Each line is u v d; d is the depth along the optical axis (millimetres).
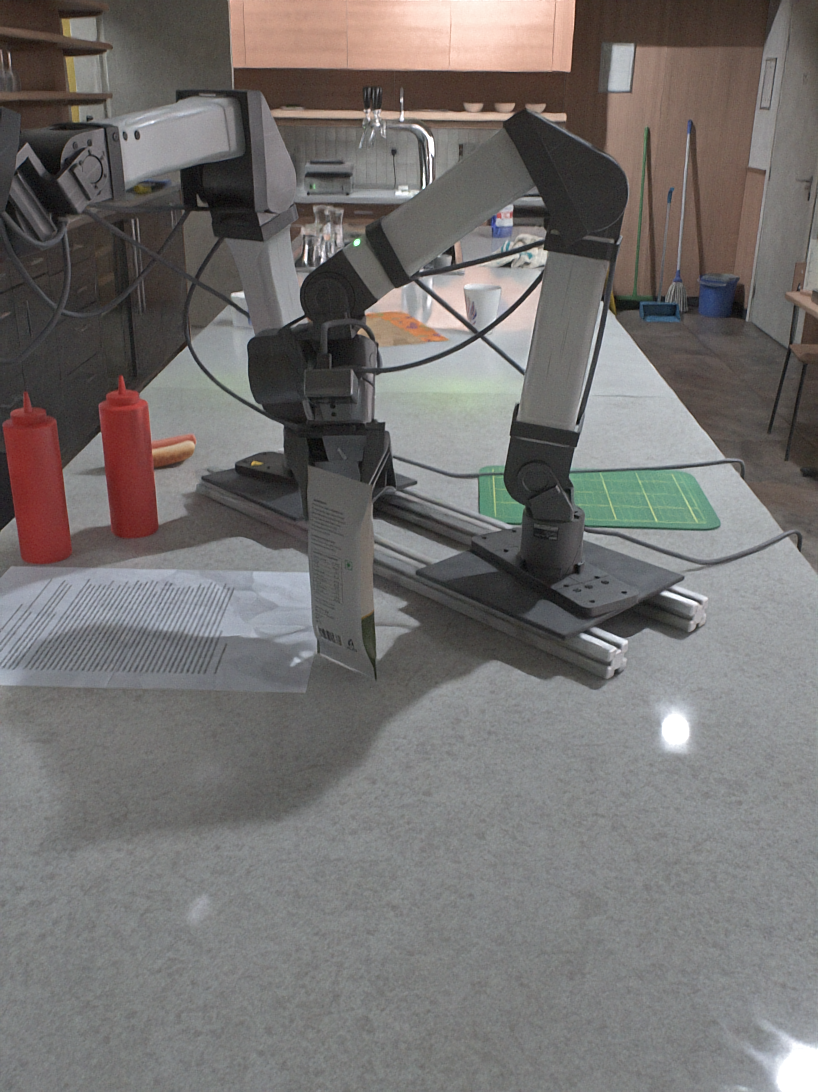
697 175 7837
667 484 1451
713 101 7642
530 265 3272
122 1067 578
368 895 704
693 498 1401
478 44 7239
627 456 1571
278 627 1055
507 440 1637
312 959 652
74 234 4416
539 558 1060
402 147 7825
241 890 707
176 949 658
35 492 1155
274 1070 578
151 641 1025
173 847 746
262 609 1091
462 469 1508
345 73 7641
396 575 1148
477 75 7623
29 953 654
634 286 8002
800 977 643
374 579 1162
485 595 1044
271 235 1140
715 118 7685
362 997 625
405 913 689
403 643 1028
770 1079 576
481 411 1786
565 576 1064
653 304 7847
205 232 7044
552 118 7488
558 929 677
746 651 1021
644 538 1280
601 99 7656
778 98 7115
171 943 662
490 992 629
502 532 1169
